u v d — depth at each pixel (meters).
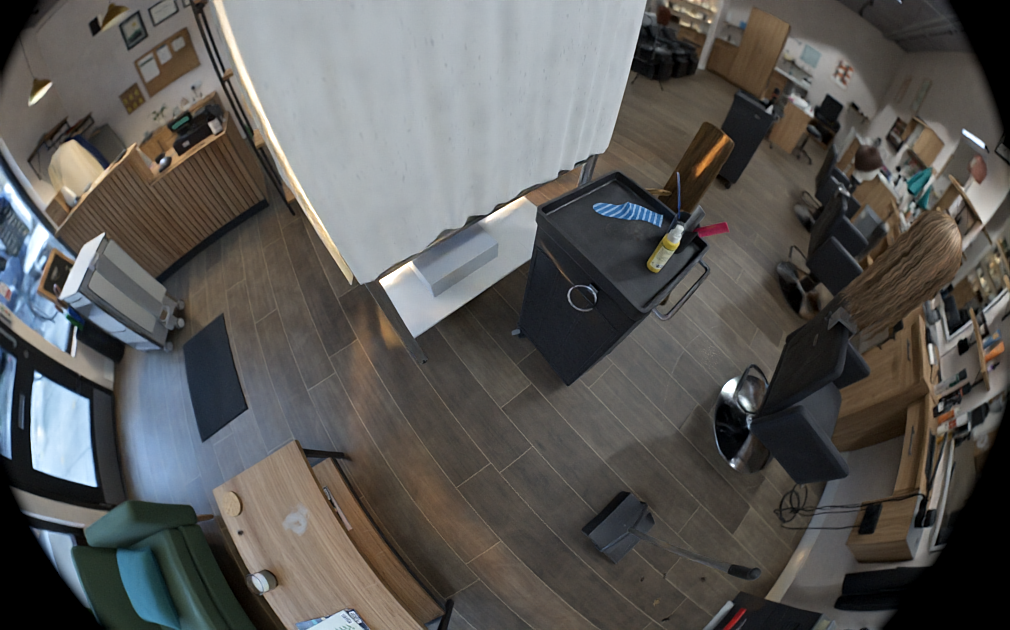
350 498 0.901
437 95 0.495
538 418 1.253
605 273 0.672
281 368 1.335
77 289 0.565
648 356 1.410
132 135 1.635
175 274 1.664
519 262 1.460
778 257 1.808
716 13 3.821
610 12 0.570
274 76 0.288
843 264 1.052
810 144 3.479
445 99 0.507
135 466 0.768
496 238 1.546
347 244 0.589
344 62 0.343
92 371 0.848
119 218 1.058
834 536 0.452
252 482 0.679
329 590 0.503
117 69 1.020
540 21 0.499
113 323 0.868
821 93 3.211
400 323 1.008
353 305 1.571
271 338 1.429
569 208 0.841
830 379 0.516
